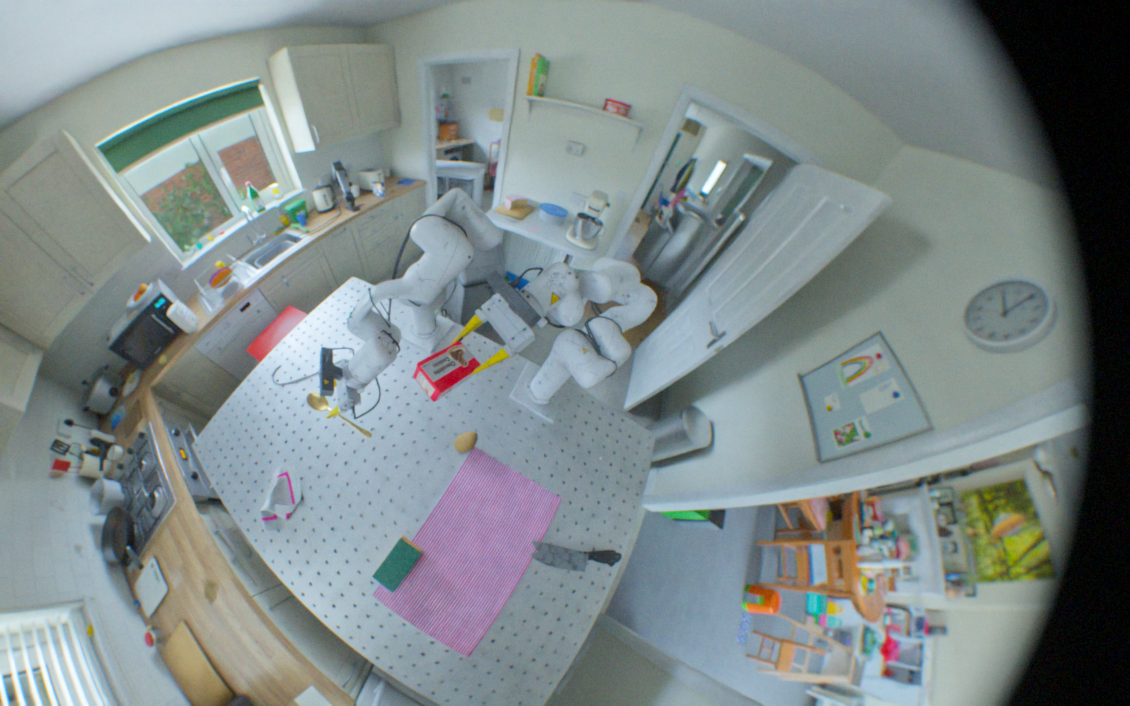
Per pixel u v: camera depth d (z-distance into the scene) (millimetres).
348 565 581
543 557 568
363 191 1912
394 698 446
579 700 595
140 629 307
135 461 629
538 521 638
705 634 744
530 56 764
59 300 403
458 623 498
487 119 3057
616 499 649
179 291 1173
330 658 515
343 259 1855
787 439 501
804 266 361
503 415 816
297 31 640
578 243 1352
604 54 567
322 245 1592
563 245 1371
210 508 749
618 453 726
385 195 1795
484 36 752
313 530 633
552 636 457
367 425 805
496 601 527
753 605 672
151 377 916
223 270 1116
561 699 671
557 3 435
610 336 551
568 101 898
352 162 1768
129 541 439
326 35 771
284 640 445
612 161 1046
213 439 764
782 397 591
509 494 684
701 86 410
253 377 910
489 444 767
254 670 360
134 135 446
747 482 633
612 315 578
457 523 647
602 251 1587
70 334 578
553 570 561
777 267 511
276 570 553
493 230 480
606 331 559
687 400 1405
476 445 767
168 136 603
